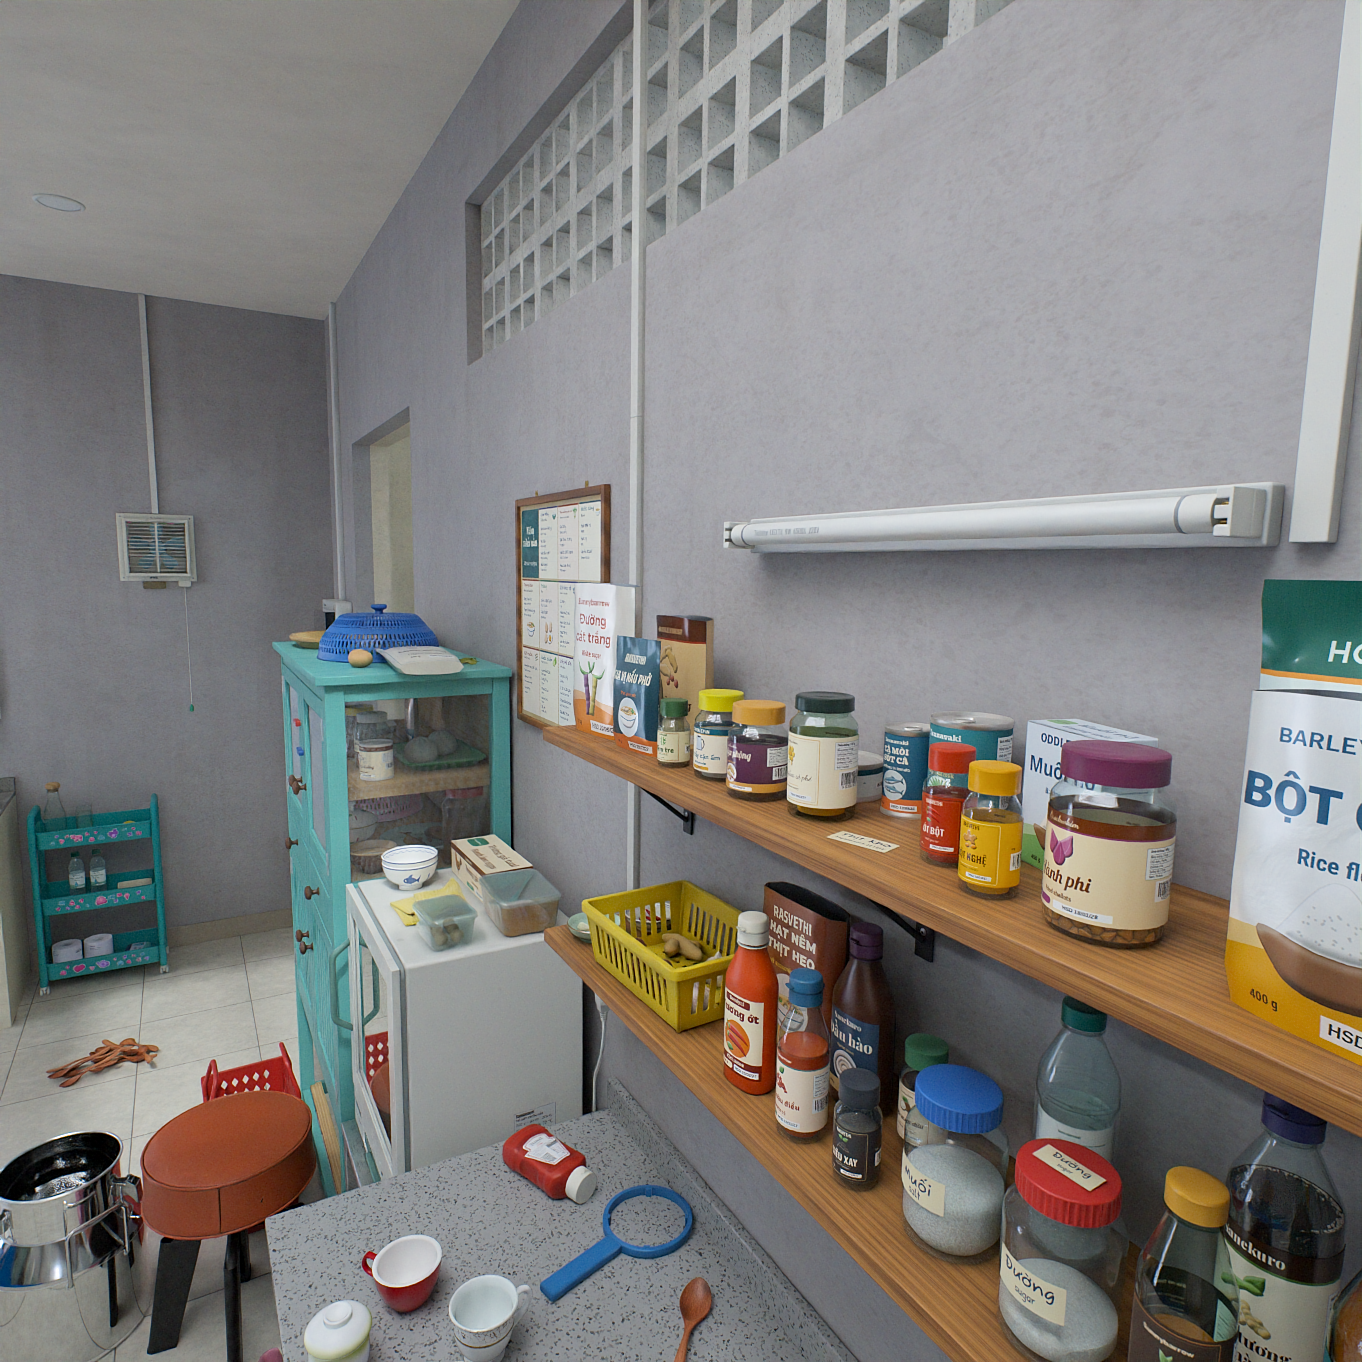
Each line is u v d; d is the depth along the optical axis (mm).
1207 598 660
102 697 3915
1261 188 613
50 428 3705
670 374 1343
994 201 808
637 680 1127
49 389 3688
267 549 4175
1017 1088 839
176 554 4116
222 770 4194
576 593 1283
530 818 2004
